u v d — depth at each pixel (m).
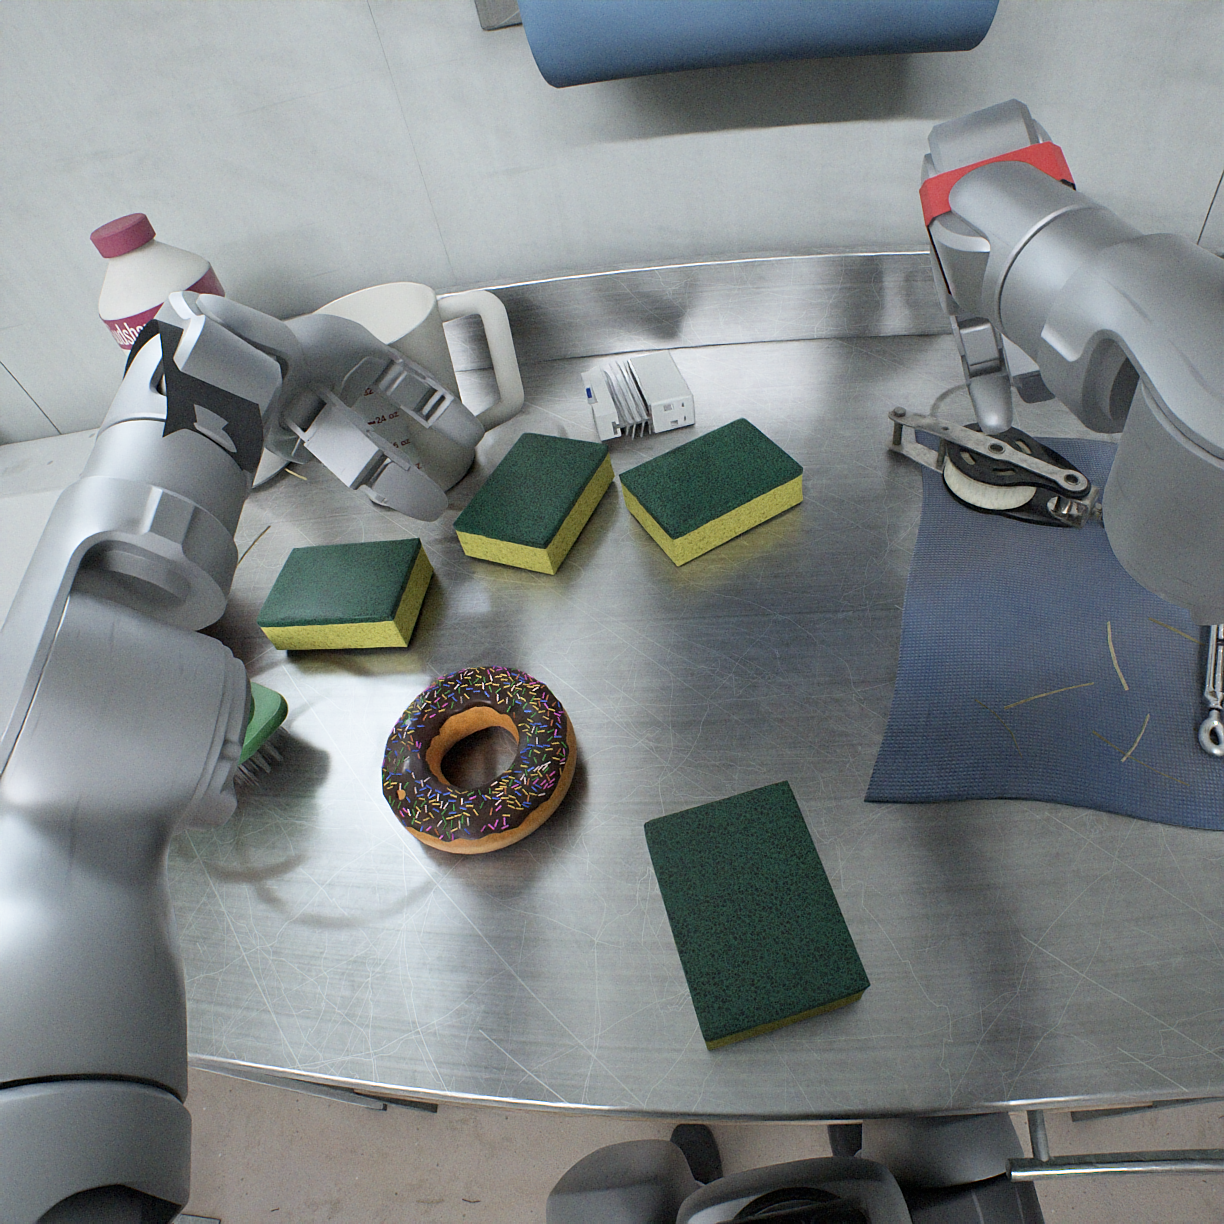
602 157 0.538
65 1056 0.120
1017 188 0.236
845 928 0.293
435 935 0.339
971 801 0.351
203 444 0.233
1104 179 0.518
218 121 0.506
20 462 0.718
